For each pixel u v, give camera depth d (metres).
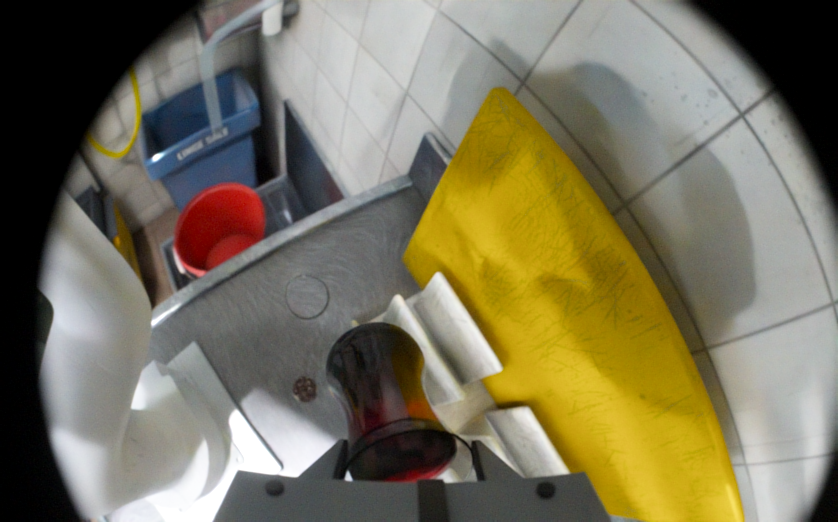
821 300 0.159
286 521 0.088
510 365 0.400
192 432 0.300
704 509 0.234
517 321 0.347
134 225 1.118
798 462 0.212
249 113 0.812
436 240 0.392
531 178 0.240
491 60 0.310
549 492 0.103
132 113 0.671
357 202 0.501
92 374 0.126
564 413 0.358
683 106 0.193
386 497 0.102
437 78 0.387
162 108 0.738
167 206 1.207
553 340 0.316
